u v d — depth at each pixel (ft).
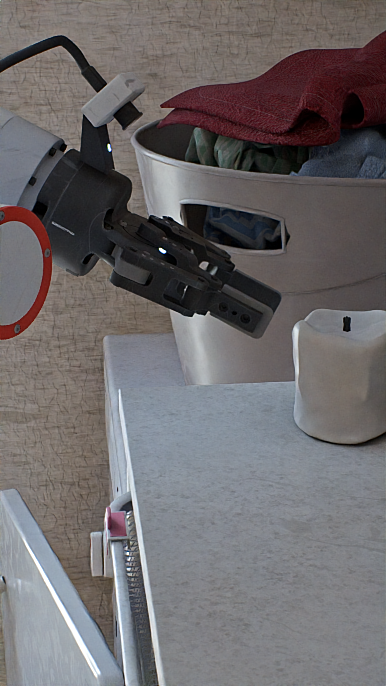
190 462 2.808
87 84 5.786
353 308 3.916
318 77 4.013
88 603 6.555
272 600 2.257
